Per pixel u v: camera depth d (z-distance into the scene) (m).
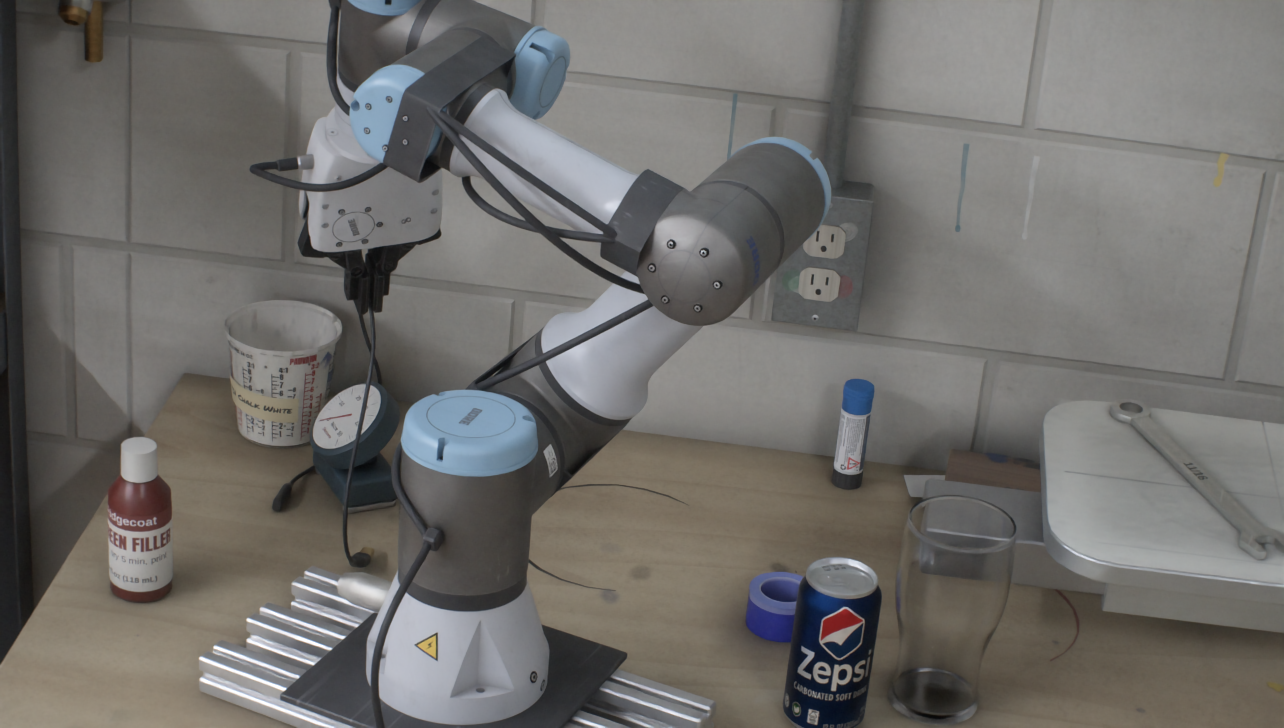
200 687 1.763
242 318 2.109
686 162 2.061
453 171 1.595
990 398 2.126
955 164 2.034
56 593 1.864
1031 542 1.821
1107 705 1.847
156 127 2.103
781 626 1.885
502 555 1.668
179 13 2.055
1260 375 2.084
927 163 2.036
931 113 2.017
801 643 1.756
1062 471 1.835
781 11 1.994
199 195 2.127
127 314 2.187
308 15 2.043
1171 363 2.089
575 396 1.713
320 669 1.742
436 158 1.593
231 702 1.755
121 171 2.125
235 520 1.984
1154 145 2.008
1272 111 1.980
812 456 2.163
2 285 2.184
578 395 1.713
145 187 2.129
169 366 2.204
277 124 2.089
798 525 2.053
